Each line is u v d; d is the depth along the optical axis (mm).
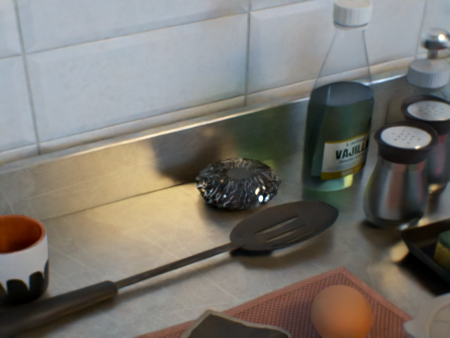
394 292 689
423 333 497
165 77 771
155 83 770
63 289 689
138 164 783
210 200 780
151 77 764
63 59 709
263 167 795
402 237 723
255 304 671
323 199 804
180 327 647
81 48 713
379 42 877
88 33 705
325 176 796
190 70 780
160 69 763
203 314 658
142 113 784
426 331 498
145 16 722
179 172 815
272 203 797
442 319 513
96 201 786
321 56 850
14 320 636
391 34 878
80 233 754
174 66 769
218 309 670
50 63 705
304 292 684
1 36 670
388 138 715
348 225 768
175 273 708
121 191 793
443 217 780
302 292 684
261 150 851
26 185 736
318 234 725
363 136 784
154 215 779
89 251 732
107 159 762
